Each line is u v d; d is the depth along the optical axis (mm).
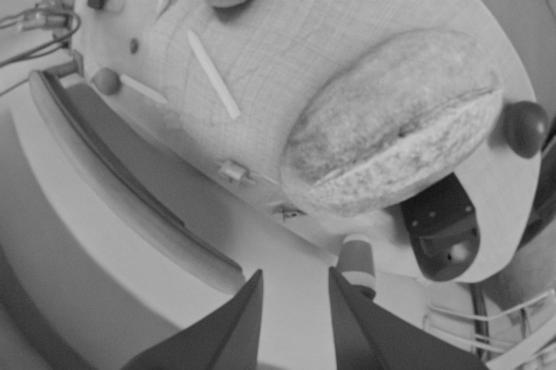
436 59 74
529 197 114
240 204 361
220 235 301
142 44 205
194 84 219
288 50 164
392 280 403
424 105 81
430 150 95
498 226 163
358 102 104
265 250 320
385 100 93
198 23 171
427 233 122
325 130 123
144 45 204
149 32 190
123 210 169
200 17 166
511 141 91
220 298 232
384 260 287
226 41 176
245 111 219
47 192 169
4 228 82
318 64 164
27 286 76
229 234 310
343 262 230
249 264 290
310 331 245
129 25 190
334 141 120
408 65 84
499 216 156
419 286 433
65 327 86
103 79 223
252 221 349
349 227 268
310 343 229
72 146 161
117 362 100
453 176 132
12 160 133
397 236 247
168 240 174
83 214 196
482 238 186
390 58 91
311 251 363
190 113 247
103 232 202
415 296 397
